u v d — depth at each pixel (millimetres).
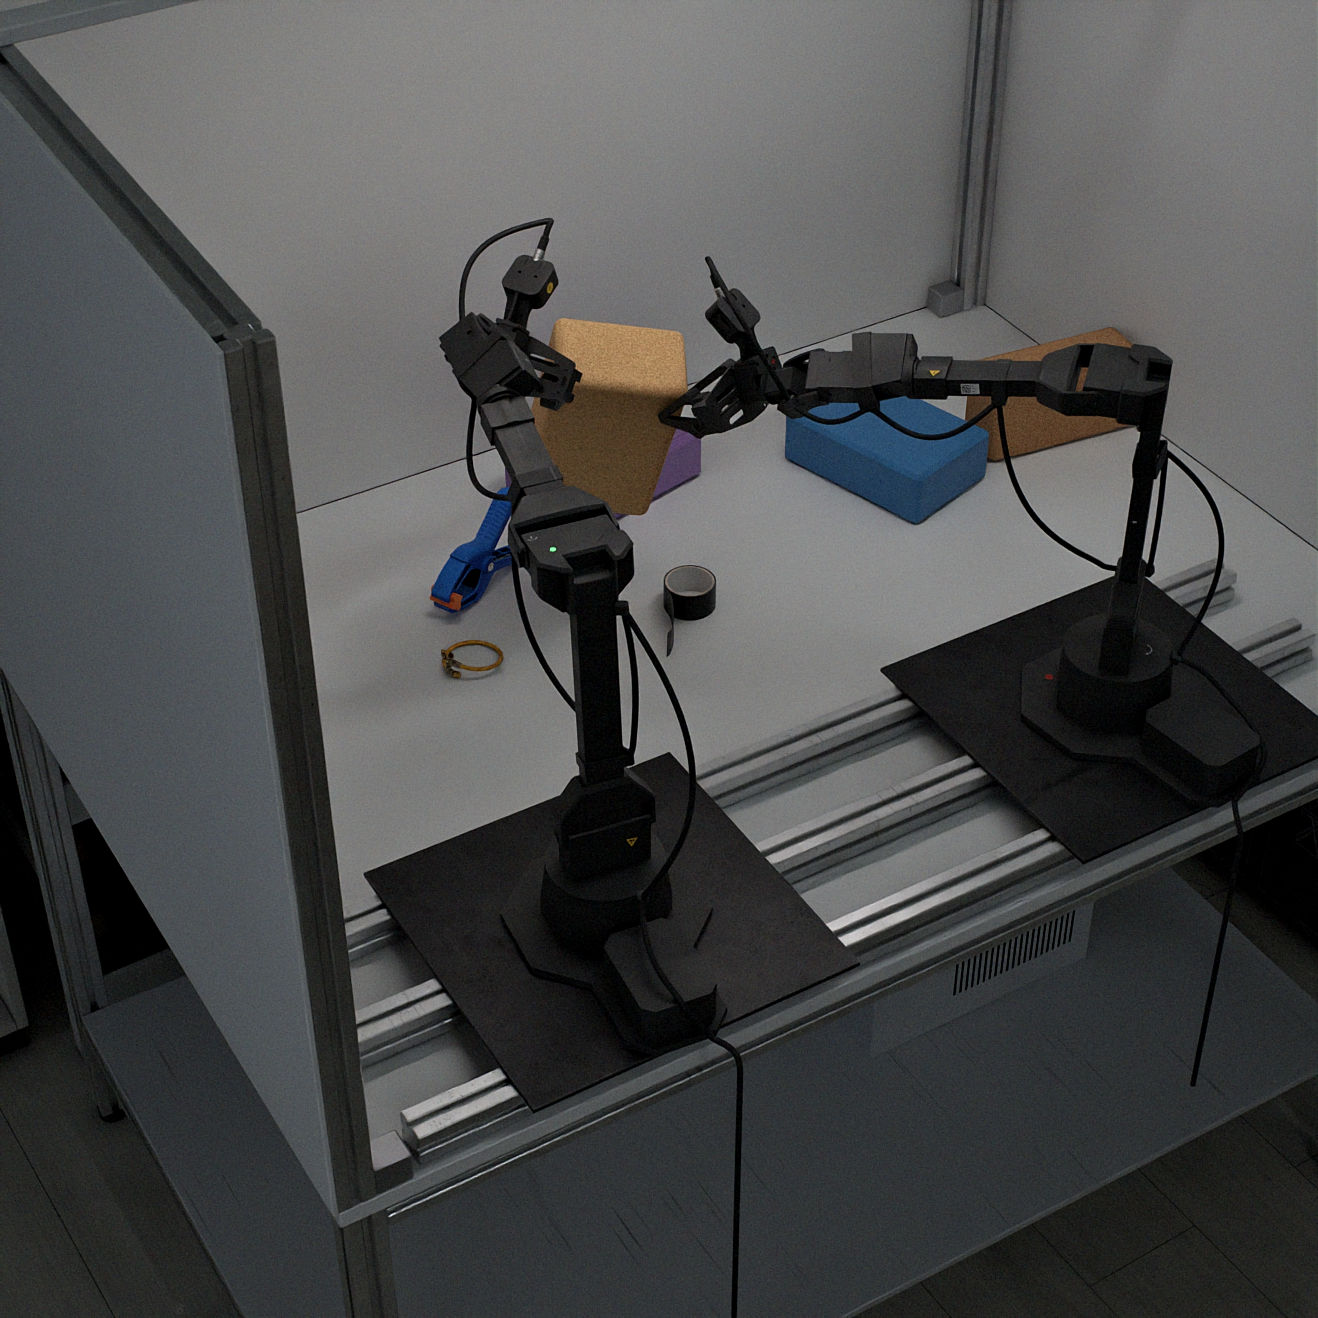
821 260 3430
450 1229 3118
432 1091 2421
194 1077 3318
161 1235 3399
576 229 3176
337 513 3189
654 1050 2391
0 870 3970
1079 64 3221
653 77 3108
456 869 2601
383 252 3039
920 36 3302
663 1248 3093
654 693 2900
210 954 2404
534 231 3142
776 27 3167
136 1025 3392
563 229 3165
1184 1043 3358
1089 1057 3339
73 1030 3646
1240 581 3067
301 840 2012
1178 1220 3412
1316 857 3841
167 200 2842
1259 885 3858
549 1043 2408
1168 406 3291
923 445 3171
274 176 2899
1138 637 2773
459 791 2767
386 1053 2450
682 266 3304
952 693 2826
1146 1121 3251
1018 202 3439
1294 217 2955
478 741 2834
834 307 3493
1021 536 3143
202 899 2352
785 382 2667
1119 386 2515
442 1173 2352
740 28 3138
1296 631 2934
